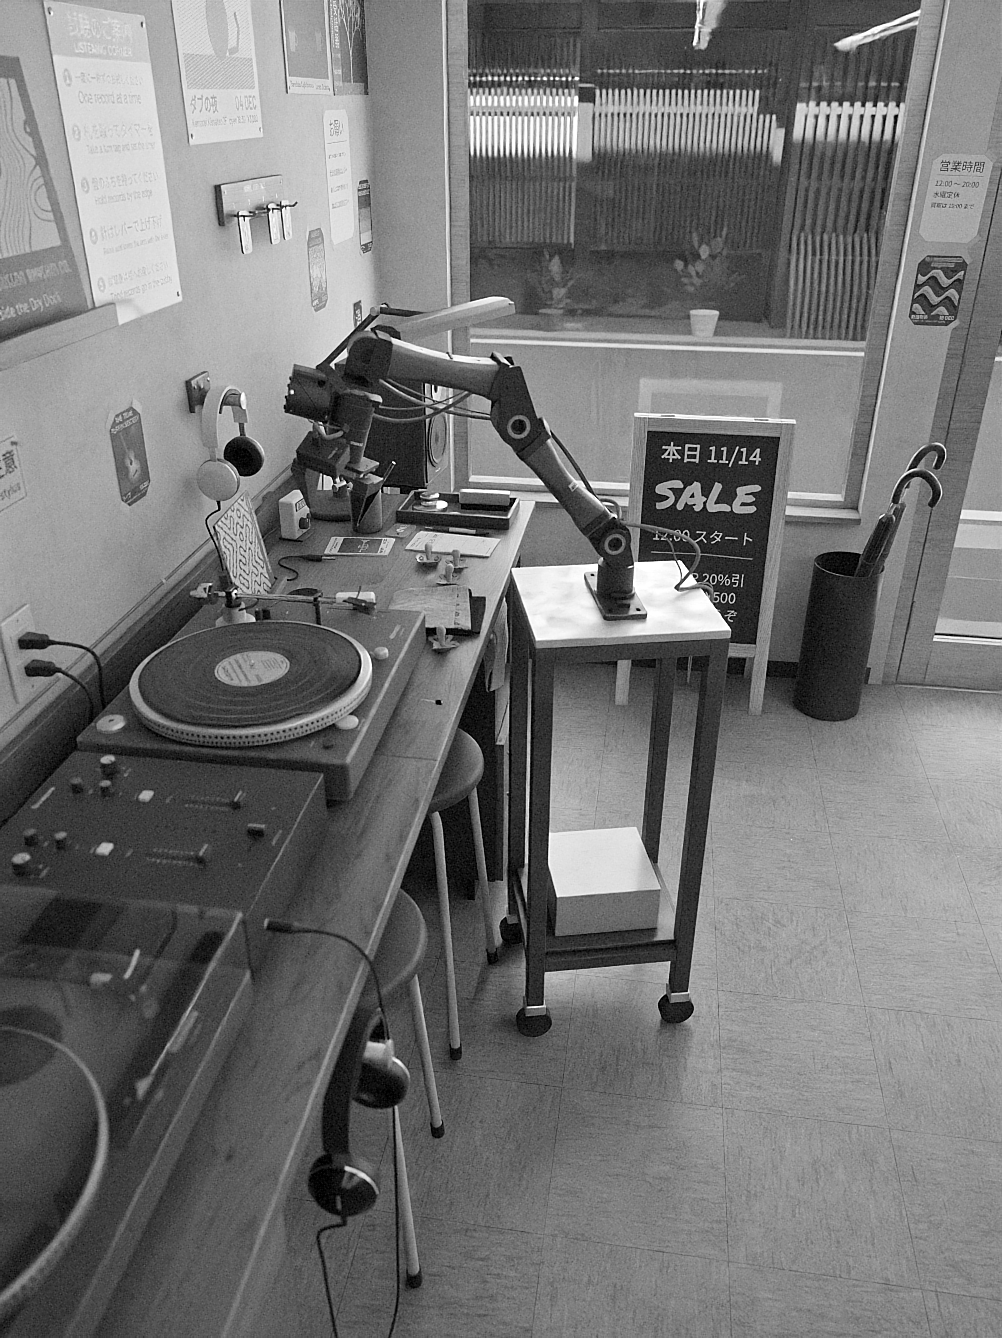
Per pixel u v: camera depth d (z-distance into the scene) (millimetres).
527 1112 1976
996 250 2814
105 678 1613
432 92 2835
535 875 1931
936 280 2864
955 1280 1697
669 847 2683
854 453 3171
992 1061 2087
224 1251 837
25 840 1138
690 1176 1859
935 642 3354
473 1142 1918
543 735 1791
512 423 1636
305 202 2414
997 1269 1713
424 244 3019
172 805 1209
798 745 3115
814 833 2738
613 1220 1785
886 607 3319
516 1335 1618
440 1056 2091
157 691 1391
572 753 3070
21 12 1337
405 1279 1694
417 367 1580
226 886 1084
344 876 1243
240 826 1174
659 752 2168
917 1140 1926
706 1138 1928
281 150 2245
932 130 2704
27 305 1333
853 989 2255
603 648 1728
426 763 1457
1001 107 2659
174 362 1827
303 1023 1044
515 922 2332
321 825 1276
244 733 1311
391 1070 1203
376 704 1427
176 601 1837
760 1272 1707
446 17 2797
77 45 1461
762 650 3182
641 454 3028
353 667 1453
